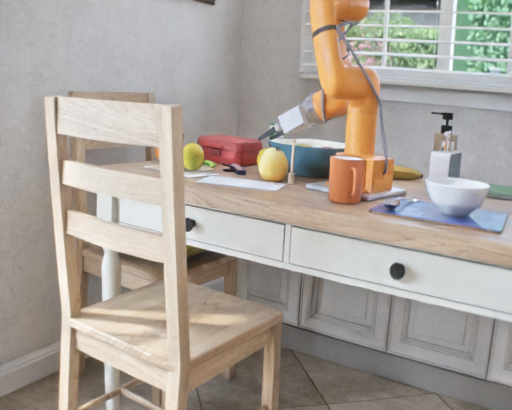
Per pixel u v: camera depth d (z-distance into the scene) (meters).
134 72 2.320
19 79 1.851
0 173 1.835
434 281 1.186
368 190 1.448
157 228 1.580
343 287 2.315
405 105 2.541
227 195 1.396
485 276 1.128
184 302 1.203
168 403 1.240
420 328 2.159
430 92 2.461
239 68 2.977
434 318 2.126
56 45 1.964
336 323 2.348
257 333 1.461
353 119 1.476
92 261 1.988
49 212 2.034
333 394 2.114
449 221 1.196
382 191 1.483
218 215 1.465
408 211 1.275
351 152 1.489
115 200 1.650
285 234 1.369
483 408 2.044
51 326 2.102
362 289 2.271
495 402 2.024
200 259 1.987
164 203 1.148
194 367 1.275
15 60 1.828
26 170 1.925
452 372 2.102
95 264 1.980
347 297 2.310
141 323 1.421
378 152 2.634
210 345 1.328
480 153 2.389
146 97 2.241
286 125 1.619
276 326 1.546
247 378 2.200
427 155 2.513
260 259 1.414
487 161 2.377
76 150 1.964
